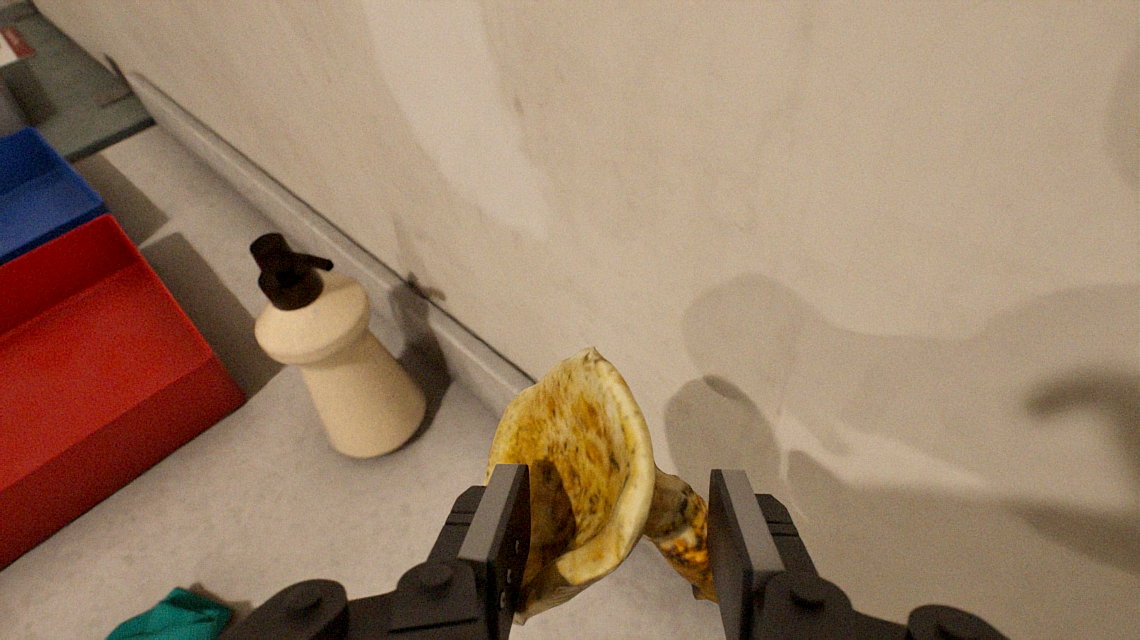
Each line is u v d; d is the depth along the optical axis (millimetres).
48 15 1155
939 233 129
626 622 344
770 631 84
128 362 527
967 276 131
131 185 733
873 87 121
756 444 235
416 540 392
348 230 493
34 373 533
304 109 387
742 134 151
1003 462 154
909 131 121
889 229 137
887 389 168
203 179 721
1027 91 103
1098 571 153
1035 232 115
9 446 482
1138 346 114
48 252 565
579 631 344
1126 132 96
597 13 161
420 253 394
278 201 547
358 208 434
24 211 716
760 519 112
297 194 547
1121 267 108
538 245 267
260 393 491
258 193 594
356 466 434
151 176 741
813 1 119
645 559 366
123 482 444
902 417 170
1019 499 157
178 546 410
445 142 271
